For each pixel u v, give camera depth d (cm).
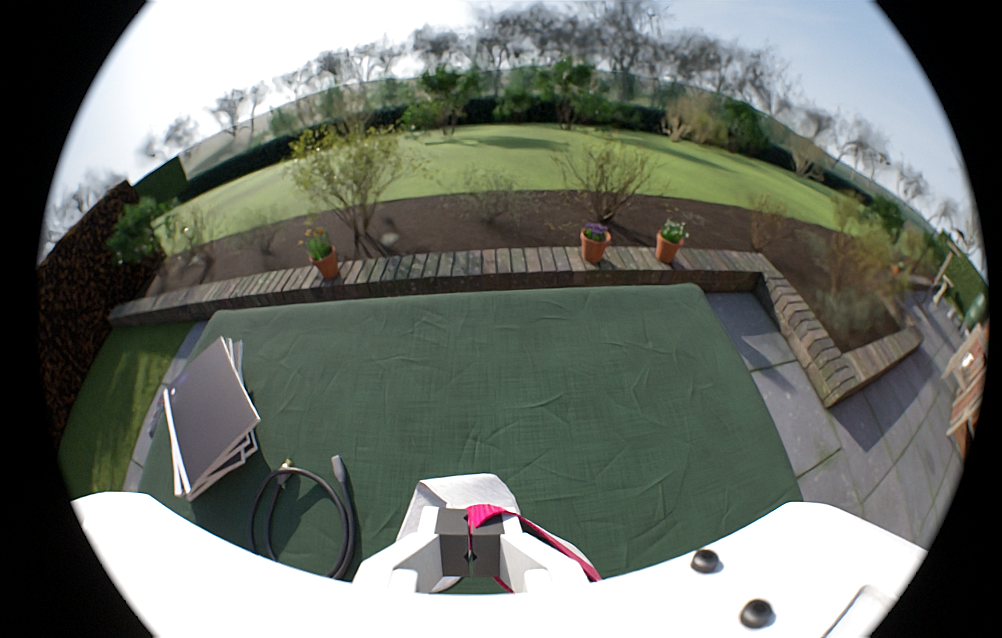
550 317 46.5
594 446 32.0
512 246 189.8
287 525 22.9
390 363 40.3
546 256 152.0
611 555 23.1
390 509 26.5
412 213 229.0
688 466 29.1
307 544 21.9
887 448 66.2
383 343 42.9
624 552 23.2
